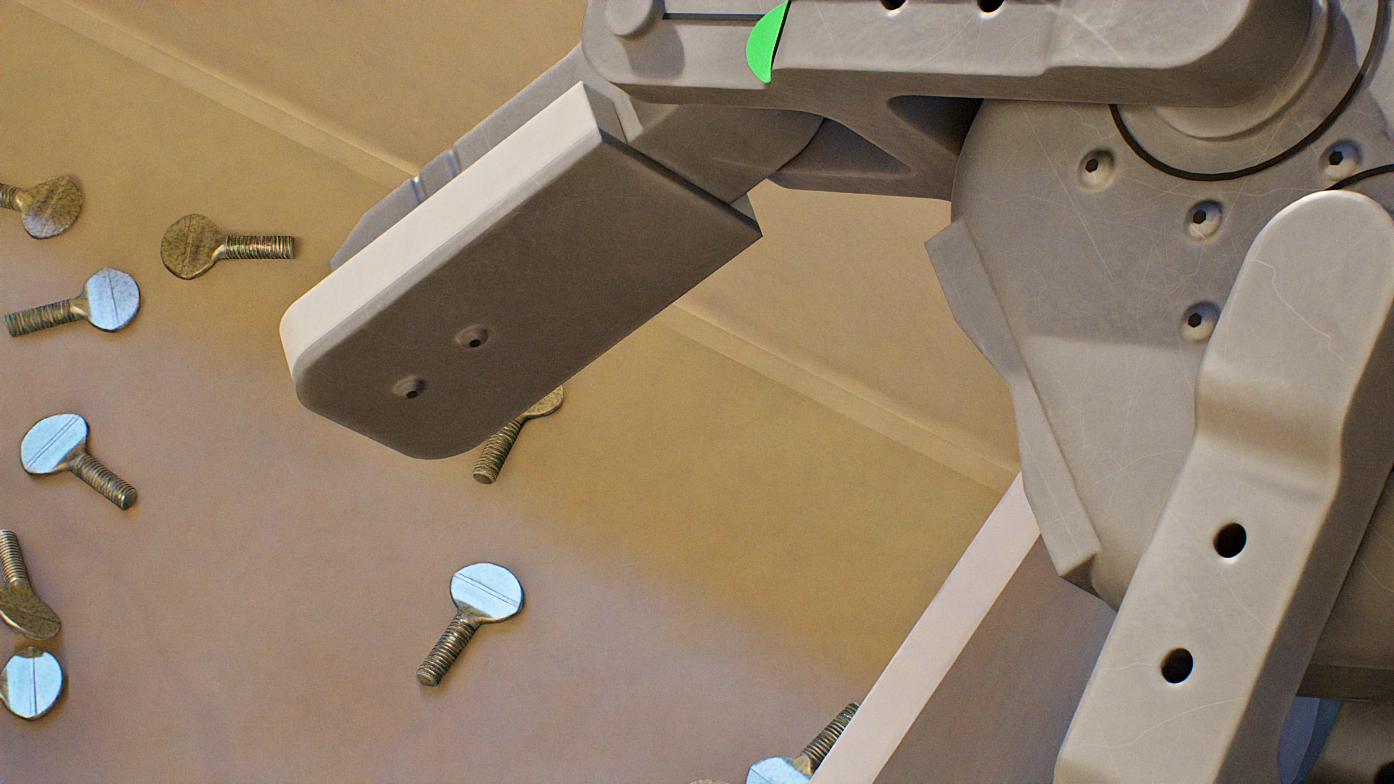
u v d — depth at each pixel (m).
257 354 0.987
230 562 0.956
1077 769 0.261
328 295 0.330
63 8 1.049
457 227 0.323
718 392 0.966
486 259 0.324
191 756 0.930
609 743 0.919
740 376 0.968
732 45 0.309
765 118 0.323
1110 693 0.261
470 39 0.943
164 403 0.982
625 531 0.948
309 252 1.001
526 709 0.926
